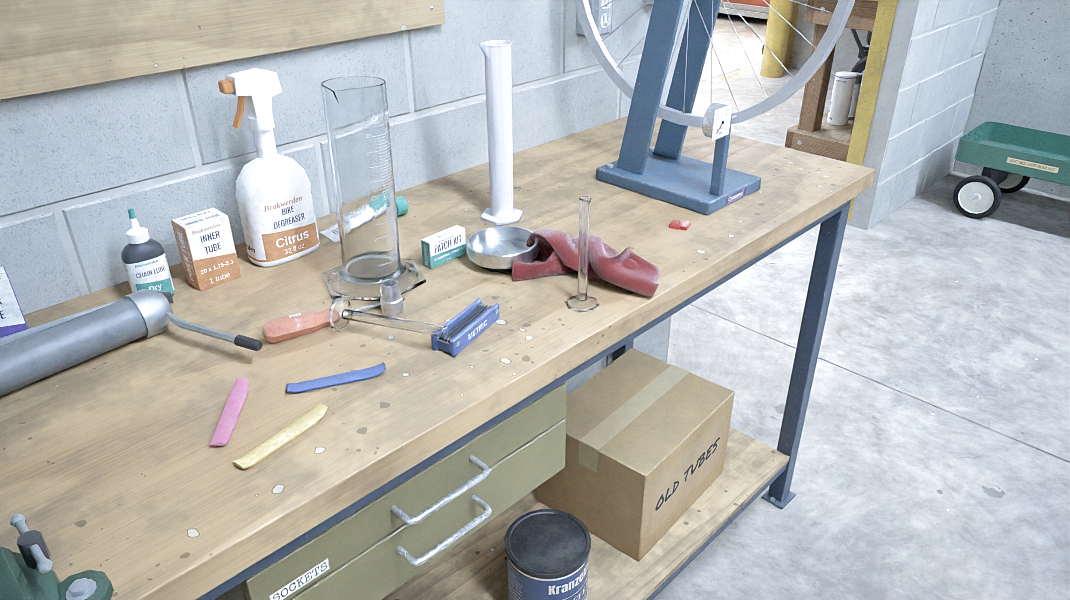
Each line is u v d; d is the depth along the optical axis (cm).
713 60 637.5
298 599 83.5
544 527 147.9
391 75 136.7
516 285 113.9
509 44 120.5
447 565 160.7
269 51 117.4
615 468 154.5
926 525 191.3
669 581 161.5
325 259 121.6
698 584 175.9
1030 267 312.1
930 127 357.7
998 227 346.1
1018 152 334.5
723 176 135.9
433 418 86.7
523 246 121.6
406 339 101.1
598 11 160.9
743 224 132.7
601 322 104.7
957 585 175.4
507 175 130.6
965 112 388.6
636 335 115.4
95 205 108.9
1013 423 225.8
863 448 216.4
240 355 98.0
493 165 129.7
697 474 171.3
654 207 139.4
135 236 104.3
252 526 72.7
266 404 89.1
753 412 230.7
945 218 355.0
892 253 323.6
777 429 223.8
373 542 89.2
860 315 279.6
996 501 198.4
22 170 101.0
